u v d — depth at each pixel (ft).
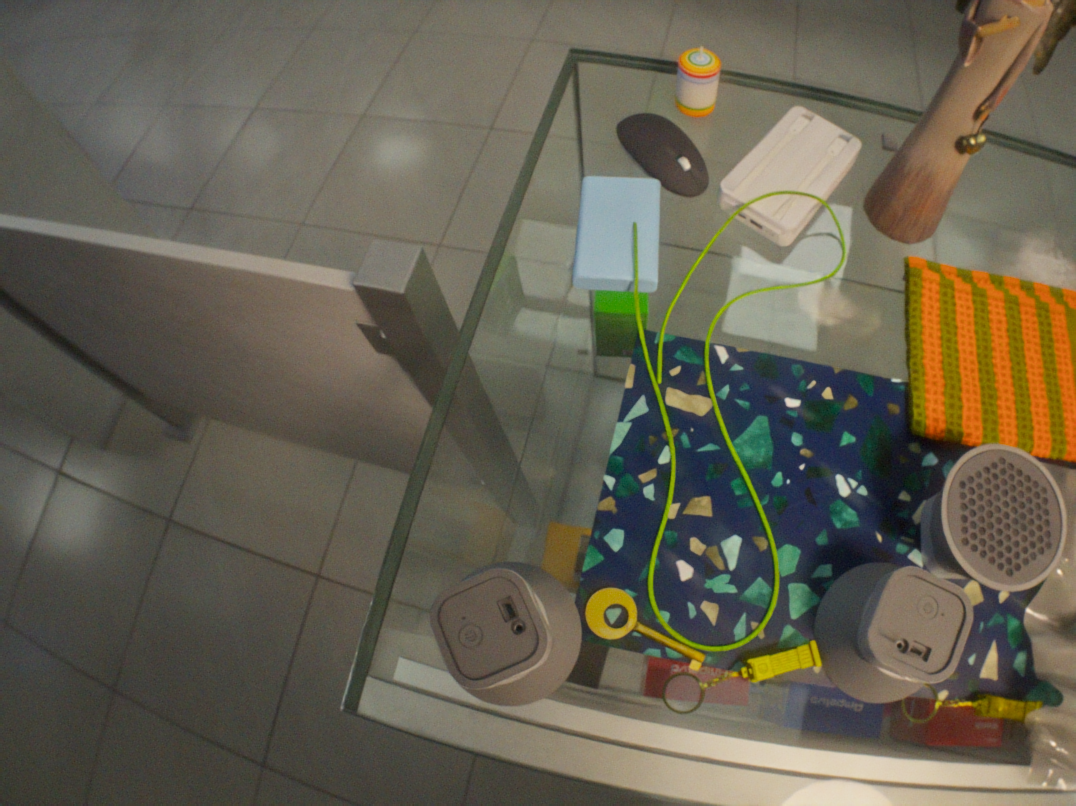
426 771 3.857
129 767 3.729
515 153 6.166
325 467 4.816
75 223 4.157
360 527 4.614
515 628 1.170
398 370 2.398
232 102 6.736
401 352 2.090
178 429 4.937
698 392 1.597
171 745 3.836
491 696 1.233
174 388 3.788
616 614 1.371
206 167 6.281
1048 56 1.262
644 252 1.708
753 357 1.636
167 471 4.793
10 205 3.508
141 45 7.490
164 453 4.863
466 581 1.192
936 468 1.495
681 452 1.531
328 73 6.849
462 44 6.963
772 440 1.539
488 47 6.919
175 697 4.000
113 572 4.403
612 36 6.956
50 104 7.114
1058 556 1.164
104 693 3.967
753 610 1.367
